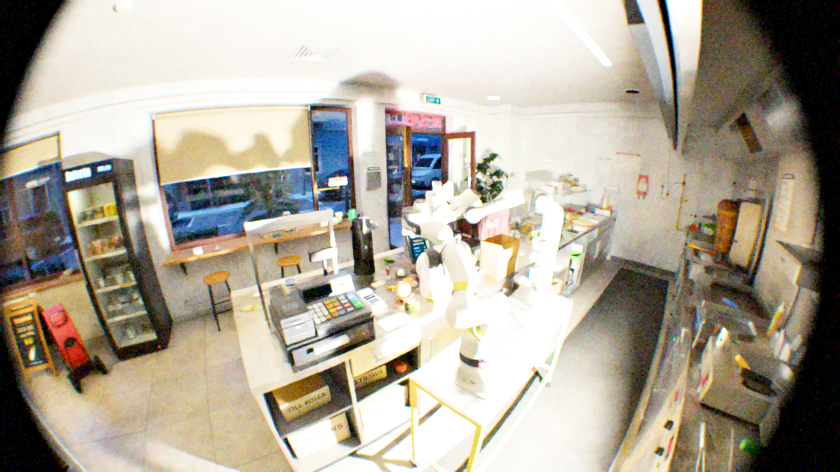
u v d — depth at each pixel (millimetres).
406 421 1605
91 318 1871
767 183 1171
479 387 965
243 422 1505
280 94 2771
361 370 1186
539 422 1514
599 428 1353
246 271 3060
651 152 3254
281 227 1273
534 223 3264
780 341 517
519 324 1398
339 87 3261
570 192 4559
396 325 1281
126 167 1796
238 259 2973
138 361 1841
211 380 1839
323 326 1056
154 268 2323
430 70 2911
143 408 1368
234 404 1648
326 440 1281
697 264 1737
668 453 474
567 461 1190
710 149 2469
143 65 1475
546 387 1809
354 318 1129
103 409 1191
